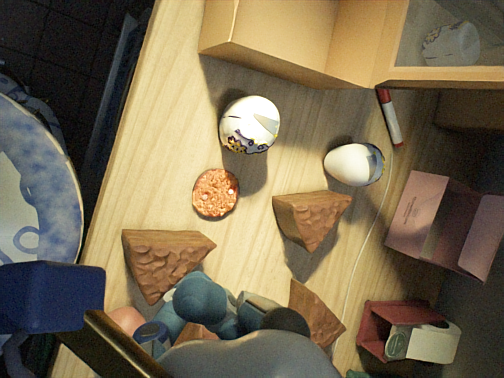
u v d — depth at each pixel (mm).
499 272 753
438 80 399
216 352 123
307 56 556
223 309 179
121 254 485
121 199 472
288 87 555
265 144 466
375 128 649
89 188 1090
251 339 127
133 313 464
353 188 650
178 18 465
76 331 104
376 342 713
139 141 470
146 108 466
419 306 756
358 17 526
